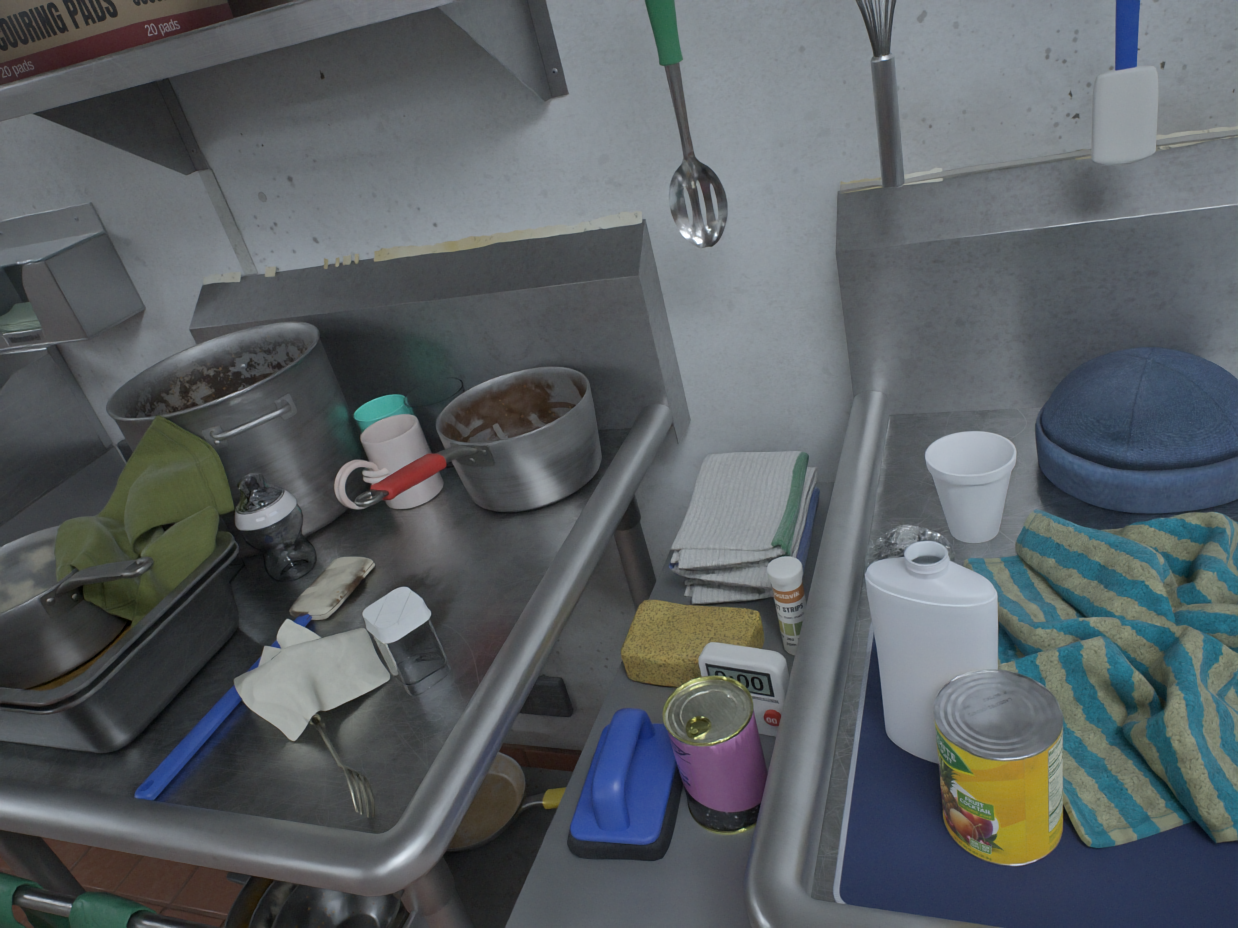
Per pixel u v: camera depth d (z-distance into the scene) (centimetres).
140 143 125.9
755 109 105.9
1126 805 61.4
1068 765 65.0
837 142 105.1
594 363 123.1
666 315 123.1
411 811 72.3
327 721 89.1
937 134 101.4
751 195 111.4
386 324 130.4
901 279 104.1
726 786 74.8
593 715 174.0
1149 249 94.5
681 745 73.9
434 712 86.6
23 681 95.9
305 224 134.1
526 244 122.9
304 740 87.5
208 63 96.2
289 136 127.0
